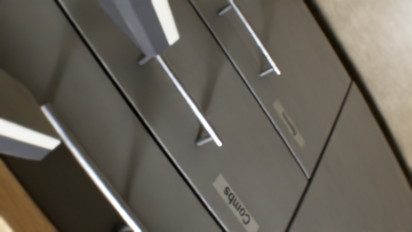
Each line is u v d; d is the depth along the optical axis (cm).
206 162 43.4
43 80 32.8
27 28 33.2
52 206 29.4
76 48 36.4
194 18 51.4
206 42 51.3
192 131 43.6
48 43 34.4
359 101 84.1
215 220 41.9
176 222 37.5
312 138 62.4
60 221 29.4
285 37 68.5
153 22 7.4
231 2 53.7
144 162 37.4
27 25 33.3
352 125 76.4
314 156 60.8
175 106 43.1
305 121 62.6
